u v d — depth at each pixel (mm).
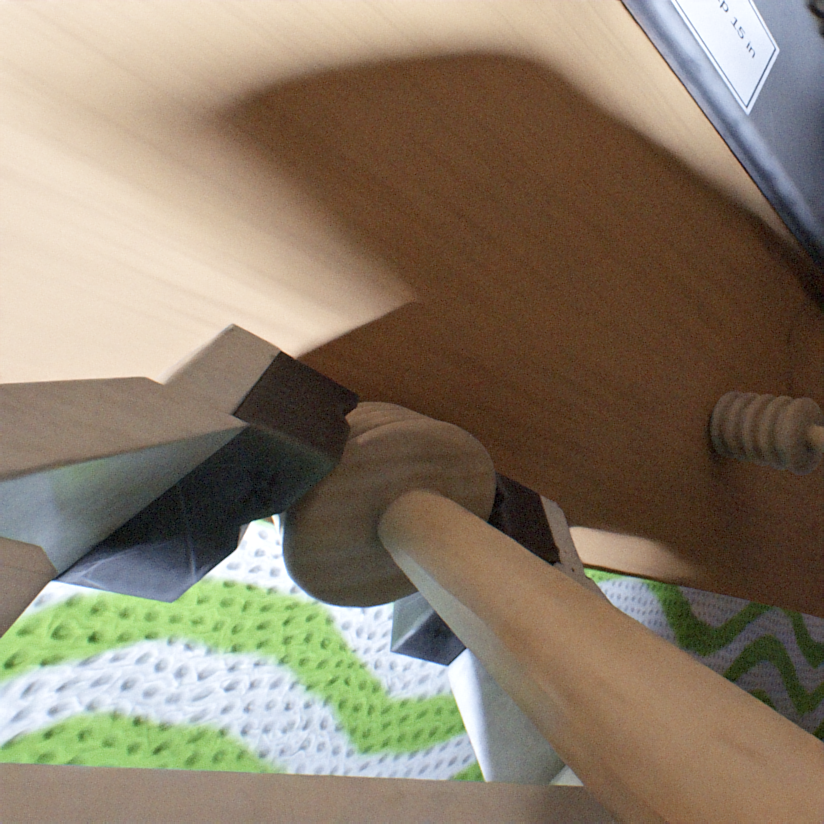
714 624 118
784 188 134
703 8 108
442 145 77
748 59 121
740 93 117
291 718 58
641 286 109
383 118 71
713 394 126
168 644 51
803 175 141
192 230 55
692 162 126
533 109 91
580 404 94
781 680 139
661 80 119
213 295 56
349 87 68
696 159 127
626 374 104
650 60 117
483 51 84
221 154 58
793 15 143
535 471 86
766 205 153
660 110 118
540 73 92
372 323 68
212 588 54
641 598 101
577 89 99
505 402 82
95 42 51
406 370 71
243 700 55
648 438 107
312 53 65
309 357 63
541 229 90
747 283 142
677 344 117
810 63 150
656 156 116
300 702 59
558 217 93
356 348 67
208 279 56
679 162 122
